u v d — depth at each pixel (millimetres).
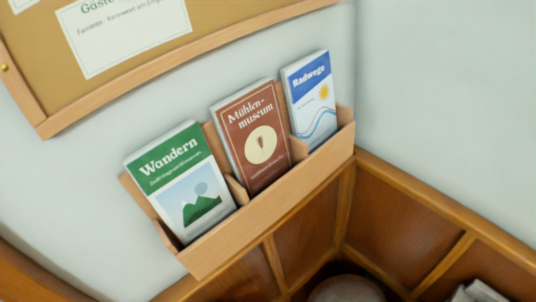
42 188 229
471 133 366
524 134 281
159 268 403
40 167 220
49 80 189
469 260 476
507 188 341
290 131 449
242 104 337
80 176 255
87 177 262
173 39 251
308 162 412
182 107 306
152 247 373
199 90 311
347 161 600
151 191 299
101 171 271
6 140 186
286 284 786
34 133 204
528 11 199
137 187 303
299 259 786
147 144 289
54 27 172
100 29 199
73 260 287
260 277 662
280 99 398
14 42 154
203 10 256
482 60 293
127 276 363
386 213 665
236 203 415
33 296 225
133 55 230
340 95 518
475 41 288
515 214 341
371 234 779
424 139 459
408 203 575
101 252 313
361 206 747
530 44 219
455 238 490
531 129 267
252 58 339
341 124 485
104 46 208
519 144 295
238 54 322
